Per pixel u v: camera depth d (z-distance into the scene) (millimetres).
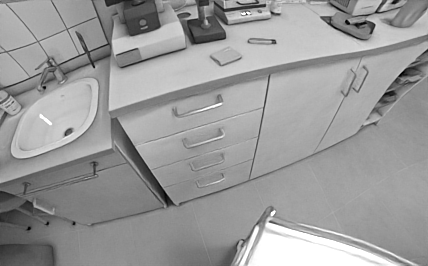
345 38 638
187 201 1255
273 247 427
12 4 603
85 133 648
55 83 857
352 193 1141
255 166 1067
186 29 704
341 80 717
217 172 980
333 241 407
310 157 1342
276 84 629
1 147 652
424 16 708
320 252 398
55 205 825
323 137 1091
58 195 764
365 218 1029
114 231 1159
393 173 1167
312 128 950
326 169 1274
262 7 702
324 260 385
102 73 837
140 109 529
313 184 1228
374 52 617
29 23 657
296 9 790
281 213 1150
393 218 1004
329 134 1092
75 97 854
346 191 1158
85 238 1128
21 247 897
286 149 1031
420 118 1420
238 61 566
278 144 955
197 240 1109
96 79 817
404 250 914
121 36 559
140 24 528
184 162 821
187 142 724
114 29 601
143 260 1049
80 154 600
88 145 618
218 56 570
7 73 766
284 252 415
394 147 1285
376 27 693
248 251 429
